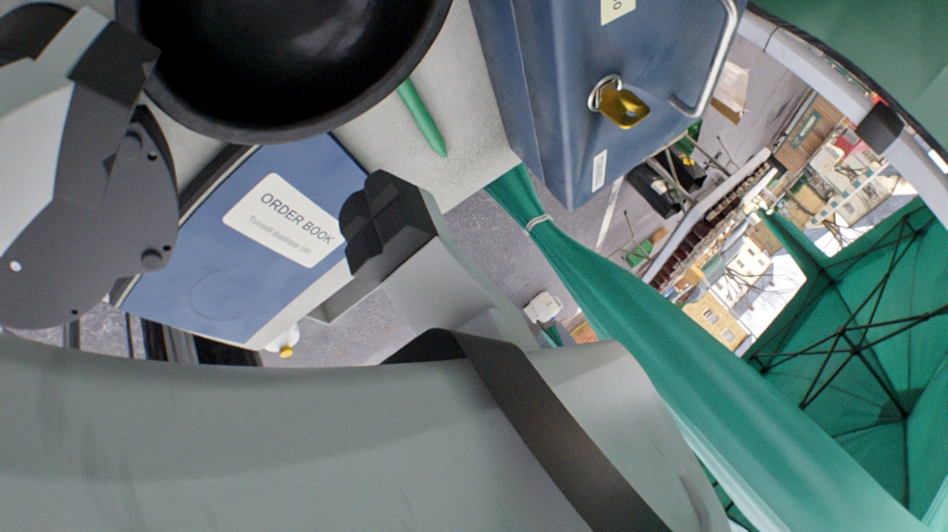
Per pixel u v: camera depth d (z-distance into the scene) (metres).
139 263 0.088
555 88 0.177
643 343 0.683
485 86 0.258
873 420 1.935
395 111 0.221
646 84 0.221
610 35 0.163
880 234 2.820
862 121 0.335
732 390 0.636
